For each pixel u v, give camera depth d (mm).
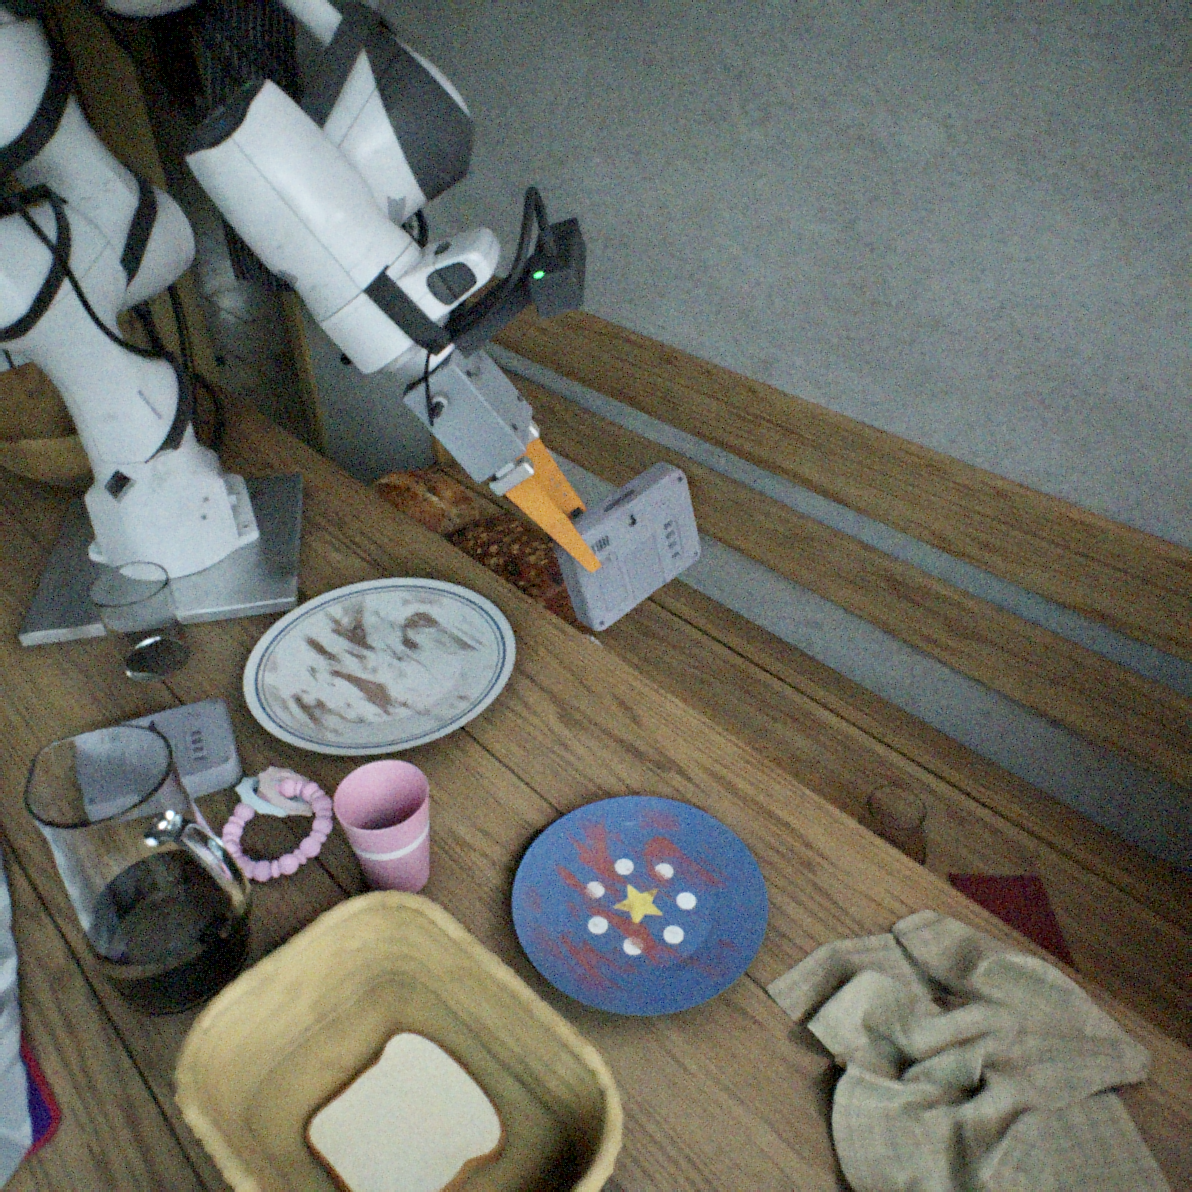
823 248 1175
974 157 1002
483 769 918
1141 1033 711
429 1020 720
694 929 772
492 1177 637
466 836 857
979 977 737
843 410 1254
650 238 1374
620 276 1450
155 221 999
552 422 1649
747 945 749
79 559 1170
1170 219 899
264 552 1174
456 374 699
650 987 728
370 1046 706
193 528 1129
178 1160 656
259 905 807
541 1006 648
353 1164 632
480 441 728
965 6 950
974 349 1088
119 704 998
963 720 1327
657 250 1373
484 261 660
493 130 1521
